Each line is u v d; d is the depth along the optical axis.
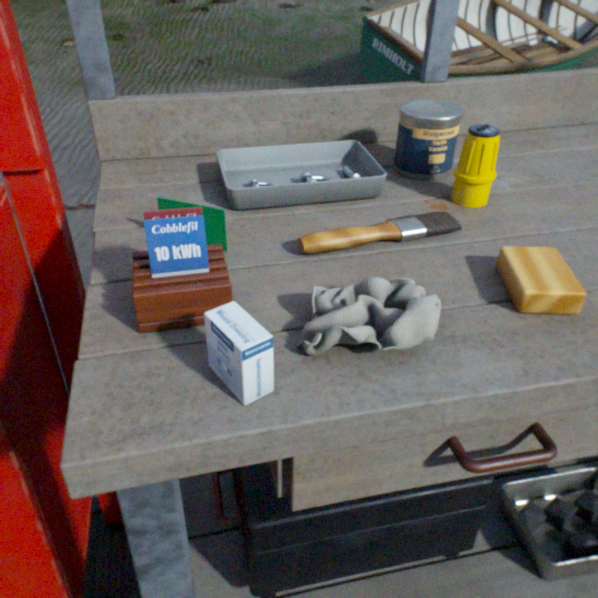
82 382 0.487
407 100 0.934
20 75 0.768
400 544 0.906
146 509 0.520
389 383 0.489
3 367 0.734
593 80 0.992
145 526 0.533
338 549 0.874
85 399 0.471
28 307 0.880
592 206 0.772
